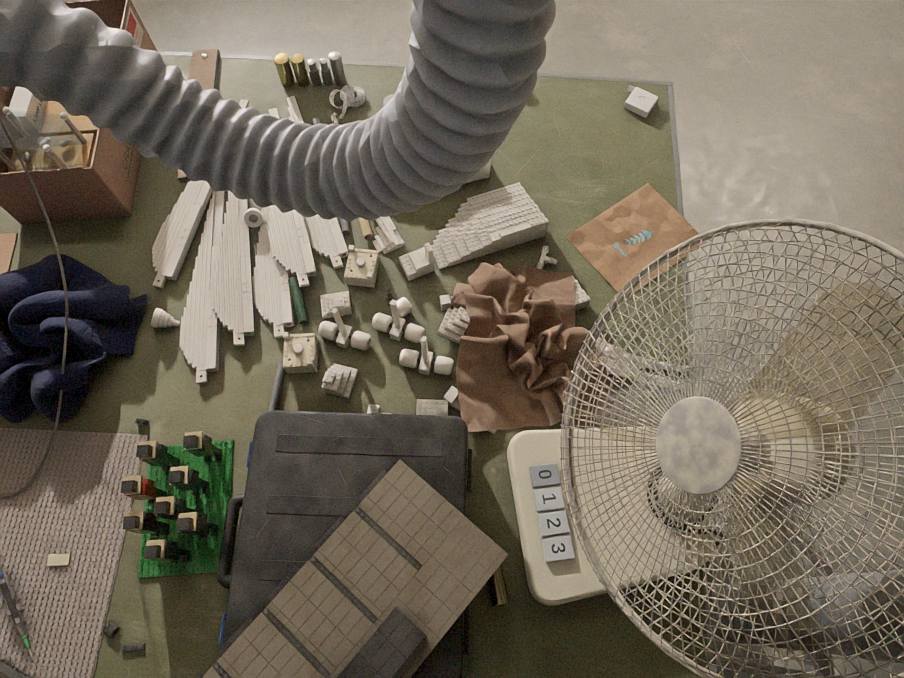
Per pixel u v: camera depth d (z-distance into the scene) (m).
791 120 2.225
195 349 0.983
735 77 2.307
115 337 0.986
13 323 0.923
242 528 0.779
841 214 2.063
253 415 0.951
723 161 2.148
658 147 1.160
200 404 0.958
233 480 0.912
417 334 0.976
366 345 0.974
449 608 0.731
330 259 1.062
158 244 1.062
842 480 0.594
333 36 2.385
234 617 0.737
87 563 0.863
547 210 1.103
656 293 1.037
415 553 0.755
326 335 0.981
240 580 0.754
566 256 1.065
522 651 0.822
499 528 0.886
